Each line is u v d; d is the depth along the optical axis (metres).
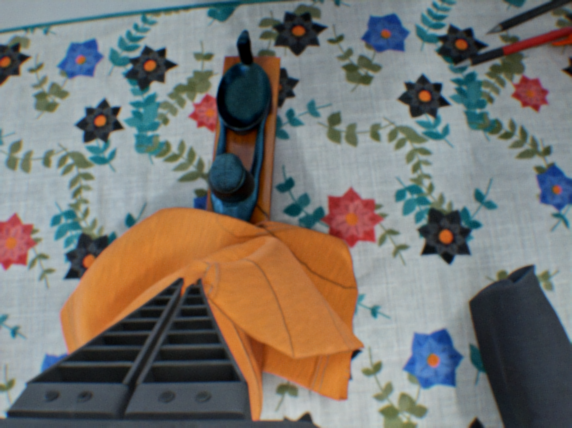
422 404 0.341
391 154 0.396
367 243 0.376
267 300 0.245
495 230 0.376
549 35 0.409
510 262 0.368
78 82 0.425
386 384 0.346
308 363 0.340
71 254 0.380
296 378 0.337
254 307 0.233
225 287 0.219
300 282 0.290
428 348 0.352
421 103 0.409
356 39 0.429
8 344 0.360
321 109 0.410
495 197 0.383
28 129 0.414
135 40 0.436
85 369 0.139
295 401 0.344
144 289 0.357
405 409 0.340
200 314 0.176
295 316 0.265
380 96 0.412
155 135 0.407
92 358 0.149
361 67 0.421
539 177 0.387
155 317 0.177
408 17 0.435
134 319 0.168
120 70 0.427
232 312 0.218
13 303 0.370
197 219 0.348
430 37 0.428
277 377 0.349
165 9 0.445
